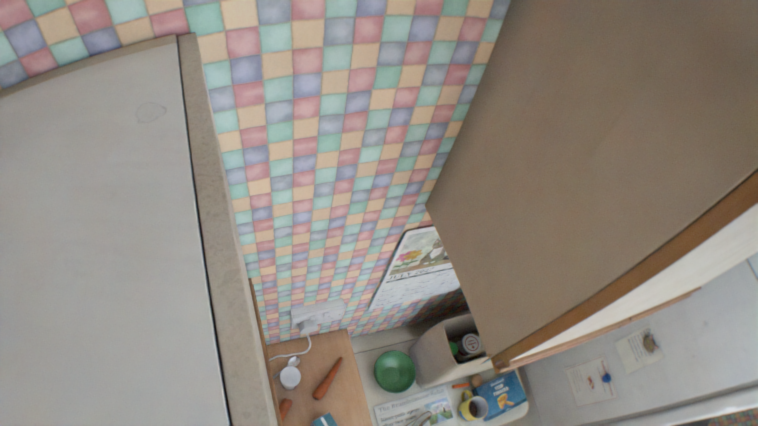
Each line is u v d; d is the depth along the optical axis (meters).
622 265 0.259
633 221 0.237
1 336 0.192
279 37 0.332
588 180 0.281
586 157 0.275
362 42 0.346
